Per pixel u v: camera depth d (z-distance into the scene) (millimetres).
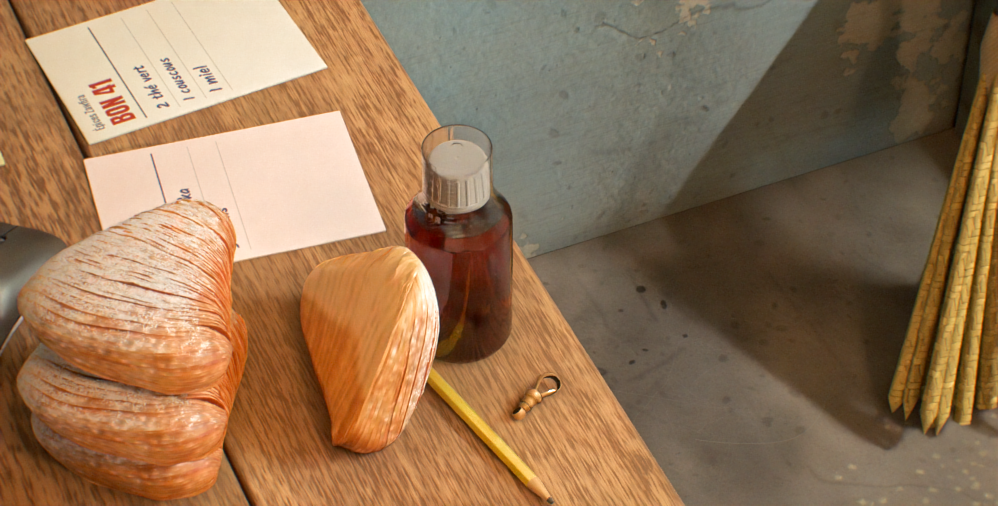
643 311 2389
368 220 1339
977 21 2462
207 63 1437
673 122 2402
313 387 1251
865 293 2406
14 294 1274
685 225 2477
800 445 2263
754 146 2474
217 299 1151
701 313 2387
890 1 2416
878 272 2427
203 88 1421
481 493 1199
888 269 2430
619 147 2393
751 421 2284
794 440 2267
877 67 2472
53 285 1137
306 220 1340
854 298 2401
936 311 2208
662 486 1202
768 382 2320
